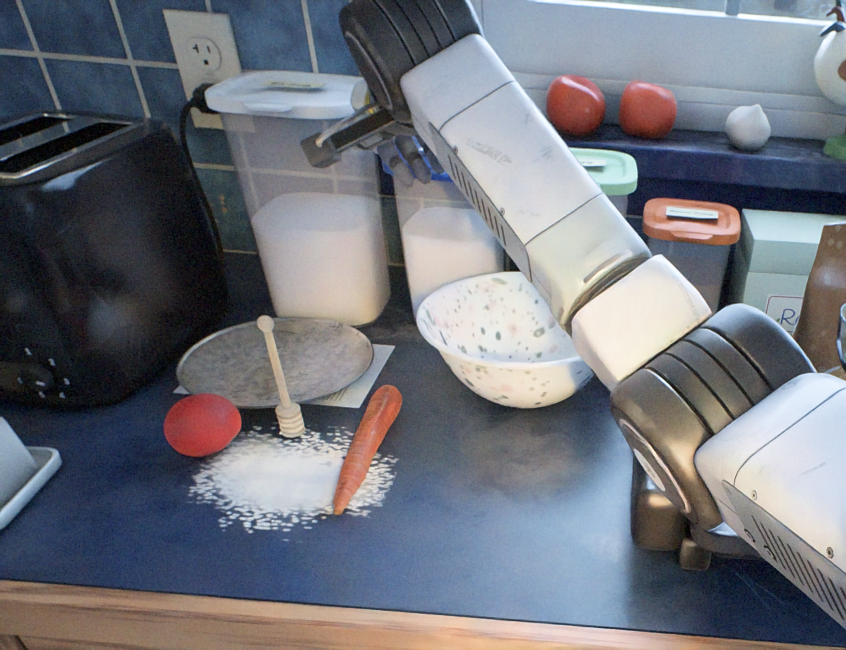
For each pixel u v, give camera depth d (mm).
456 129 436
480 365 638
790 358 372
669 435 368
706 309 414
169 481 601
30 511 564
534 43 848
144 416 668
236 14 786
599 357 418
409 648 510
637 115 820
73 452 622
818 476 284
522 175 434
